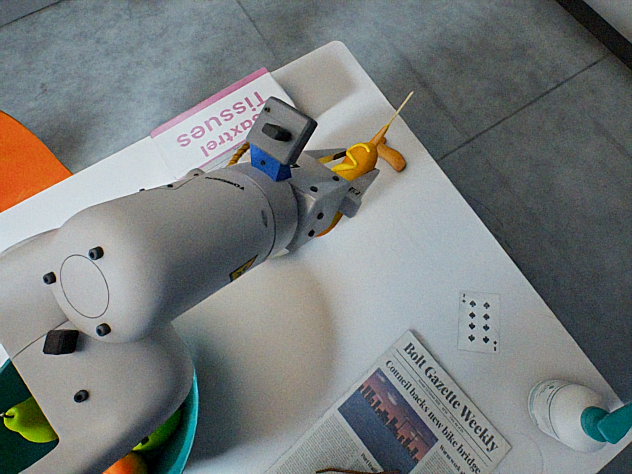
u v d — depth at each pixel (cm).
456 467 60.5
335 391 64.9
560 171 158.0
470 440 61.8
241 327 68.7
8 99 172.2
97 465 22.9
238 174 29.8
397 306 69.8
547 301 139.7
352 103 85.2
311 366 66.3
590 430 48.4
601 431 45.9
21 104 171.2
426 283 71.2
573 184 155.9
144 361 25.3
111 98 172.0
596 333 135.8
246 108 76.7
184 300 23.0
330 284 71.2
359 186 44.4
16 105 171.0
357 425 62.6
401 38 183.1
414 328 68.4
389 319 69.0
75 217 21.8
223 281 26.1
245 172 30.4
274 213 29.8
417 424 62.6
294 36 183.9
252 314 69.4
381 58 179.0
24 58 180.3
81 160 161.1
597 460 61.3
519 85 173.2
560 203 153.1
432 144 162.8
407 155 80.6
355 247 73.7
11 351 24.2
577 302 139.6
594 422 48.5
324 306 69.9
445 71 176.1
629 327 136.4
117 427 23.5
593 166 158.7
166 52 181.0
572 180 156.6
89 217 21.4
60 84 174.9
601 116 167.2
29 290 23.6
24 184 101.7
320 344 67.6
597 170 158.1
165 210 23.2
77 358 23.9
